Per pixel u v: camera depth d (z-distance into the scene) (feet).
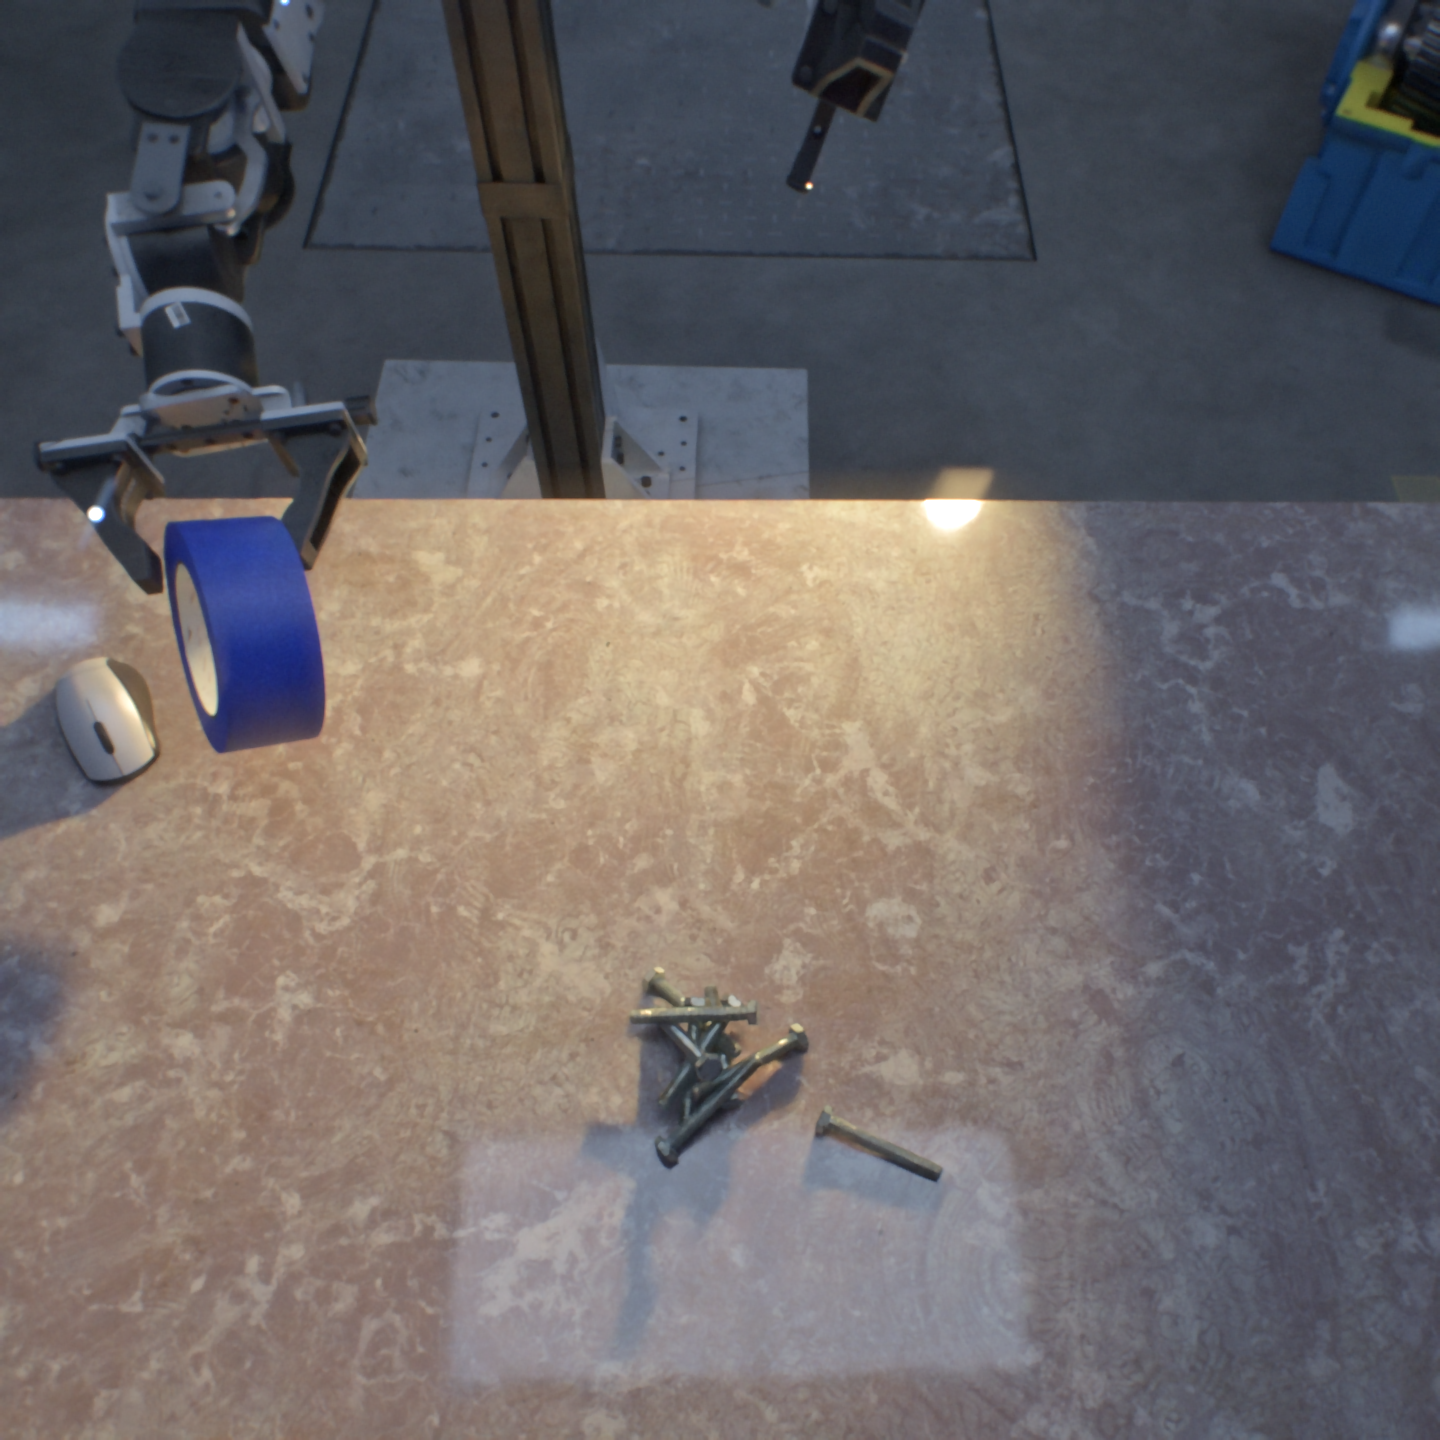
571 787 2.405
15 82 7.519
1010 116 7.702
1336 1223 2.031
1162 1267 1.986
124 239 2.086
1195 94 7.896
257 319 6.507
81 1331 1.884
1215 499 6.079
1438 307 6.893
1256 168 7.507
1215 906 2.321
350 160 7.241
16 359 6.291
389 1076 2.101
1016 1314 1.942
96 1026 2.128
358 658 2.545
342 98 7.552
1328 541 2.804
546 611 2.624
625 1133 2.066
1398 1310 1.965
